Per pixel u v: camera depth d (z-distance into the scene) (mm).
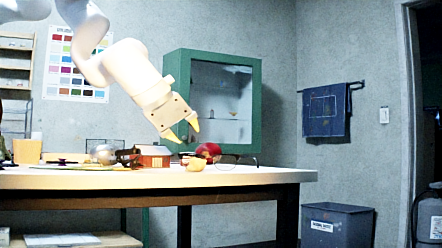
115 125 2663
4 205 615
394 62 2608
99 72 796
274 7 3388
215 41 3079
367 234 2575
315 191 3173
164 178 721
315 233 2711
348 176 2897
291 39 3452
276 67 3349
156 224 2753
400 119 2549
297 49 3463
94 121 2595
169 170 826
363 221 2556
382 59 2695
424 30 4934
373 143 2727
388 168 2603
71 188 640
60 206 661
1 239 1947
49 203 652
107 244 2181
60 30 2511
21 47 2321
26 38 2398
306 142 3305
